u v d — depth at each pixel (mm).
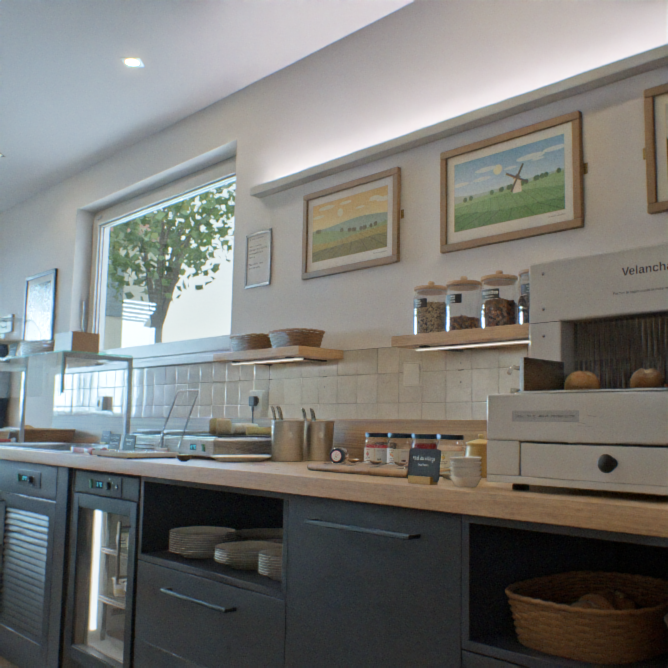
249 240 3355
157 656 2349
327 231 2974
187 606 2256
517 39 2415
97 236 4679
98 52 3190
